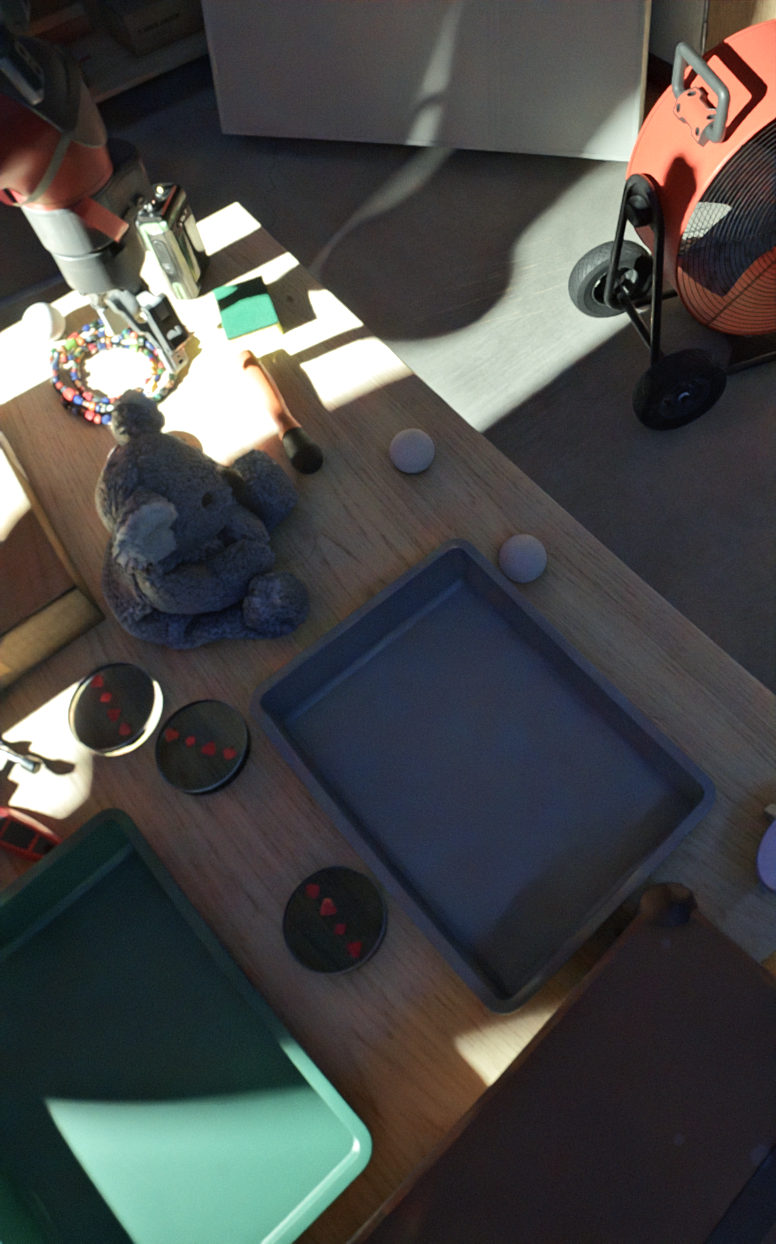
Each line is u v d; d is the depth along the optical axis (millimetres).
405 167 2484
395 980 603
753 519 1876
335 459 883
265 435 892
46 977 565
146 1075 536
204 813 660
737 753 739
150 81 2658
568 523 864
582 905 649
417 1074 565
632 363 2111
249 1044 560
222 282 1017
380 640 763
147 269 1019
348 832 618
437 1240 403
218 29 2226
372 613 735
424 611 788
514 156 2553
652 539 1825
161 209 908
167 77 2676
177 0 2463
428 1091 559
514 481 888
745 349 2111
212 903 619
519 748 721
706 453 1971
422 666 757
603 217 2421
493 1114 446
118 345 937
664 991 497
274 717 692
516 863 664
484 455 904
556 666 759
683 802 705
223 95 2328
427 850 662
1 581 691
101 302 836
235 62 2277
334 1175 515
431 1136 541
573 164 2552
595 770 716
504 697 748
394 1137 537
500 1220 413
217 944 558
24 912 571
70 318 961
